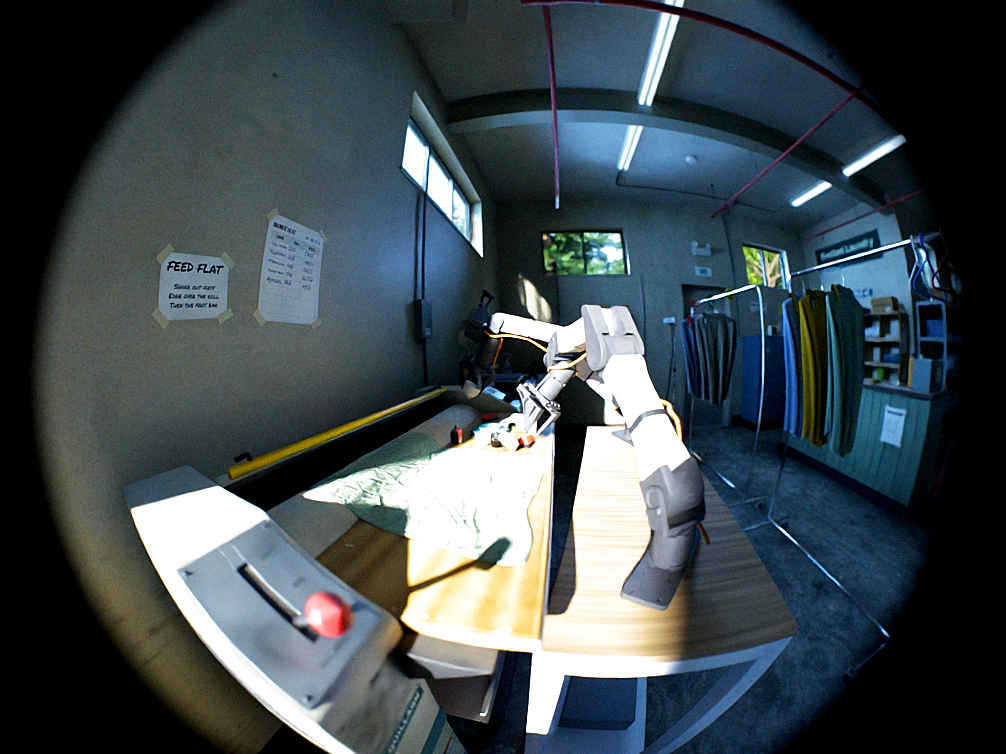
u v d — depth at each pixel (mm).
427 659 179
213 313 413
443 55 1139
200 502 202
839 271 2043
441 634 208
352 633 165
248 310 519
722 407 3585
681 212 3315
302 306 713
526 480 564
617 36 867
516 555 329
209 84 173
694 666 155
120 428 179
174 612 165
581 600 287
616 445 880
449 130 1783
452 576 290
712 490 494
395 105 1013
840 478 1161
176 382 321
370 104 824
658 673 169
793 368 923
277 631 123
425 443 745
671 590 256
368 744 88
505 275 3887
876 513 605
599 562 359
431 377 1685
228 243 422
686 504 305
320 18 328
